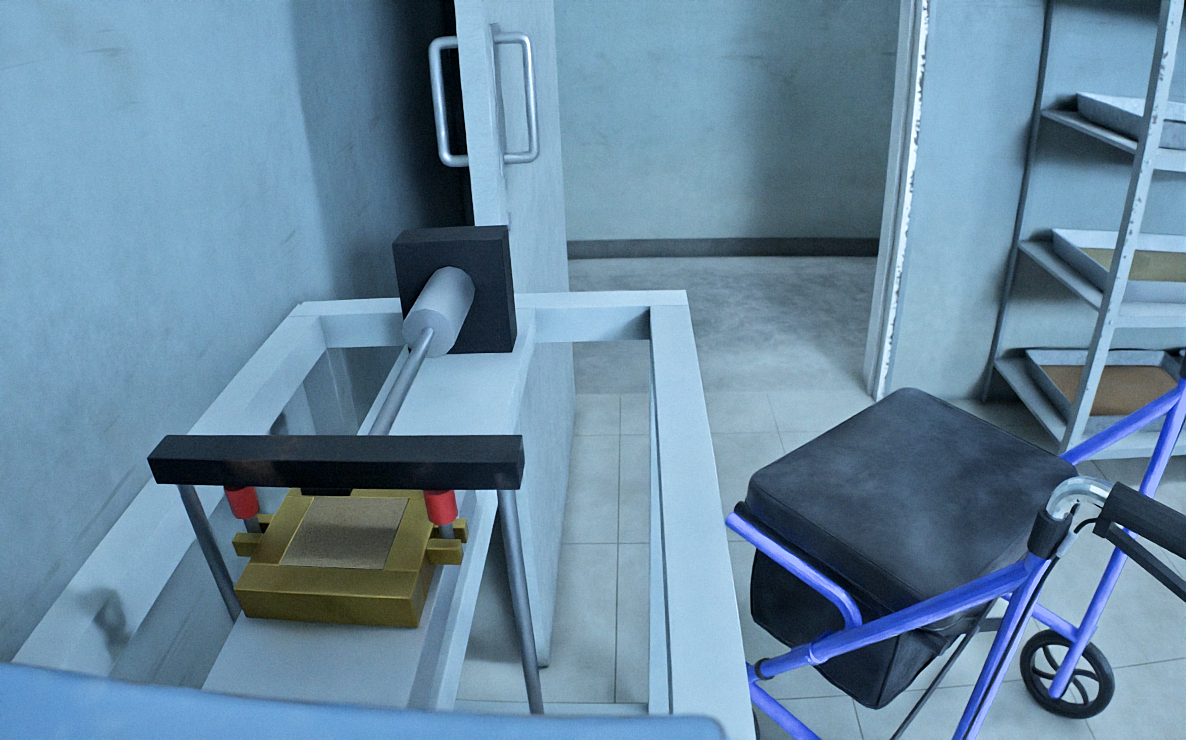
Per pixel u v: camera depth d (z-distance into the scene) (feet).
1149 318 4.964
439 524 1.287
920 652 3.240
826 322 8.889
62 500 1.664
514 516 1.291
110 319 1.881
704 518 1.601
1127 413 5.899
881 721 4.159
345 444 1.254
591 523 5.918
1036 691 4.109
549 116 5.253
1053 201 6.189
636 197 10.523
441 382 2.158
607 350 8.454
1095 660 3.698
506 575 5.438
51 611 1.361
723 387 7.657
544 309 2.584
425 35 5.098
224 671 1.134
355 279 3.856
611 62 9.610
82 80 1.700
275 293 2.930
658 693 3.568
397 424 1.971
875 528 3.035
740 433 6.925
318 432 2.871
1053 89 5.701
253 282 2.740
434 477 1.221
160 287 2.125
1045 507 1.999
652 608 3.269
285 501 1.417
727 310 9.265
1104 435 3.270
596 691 4.506
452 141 6.000
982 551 2.873
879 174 10.187
